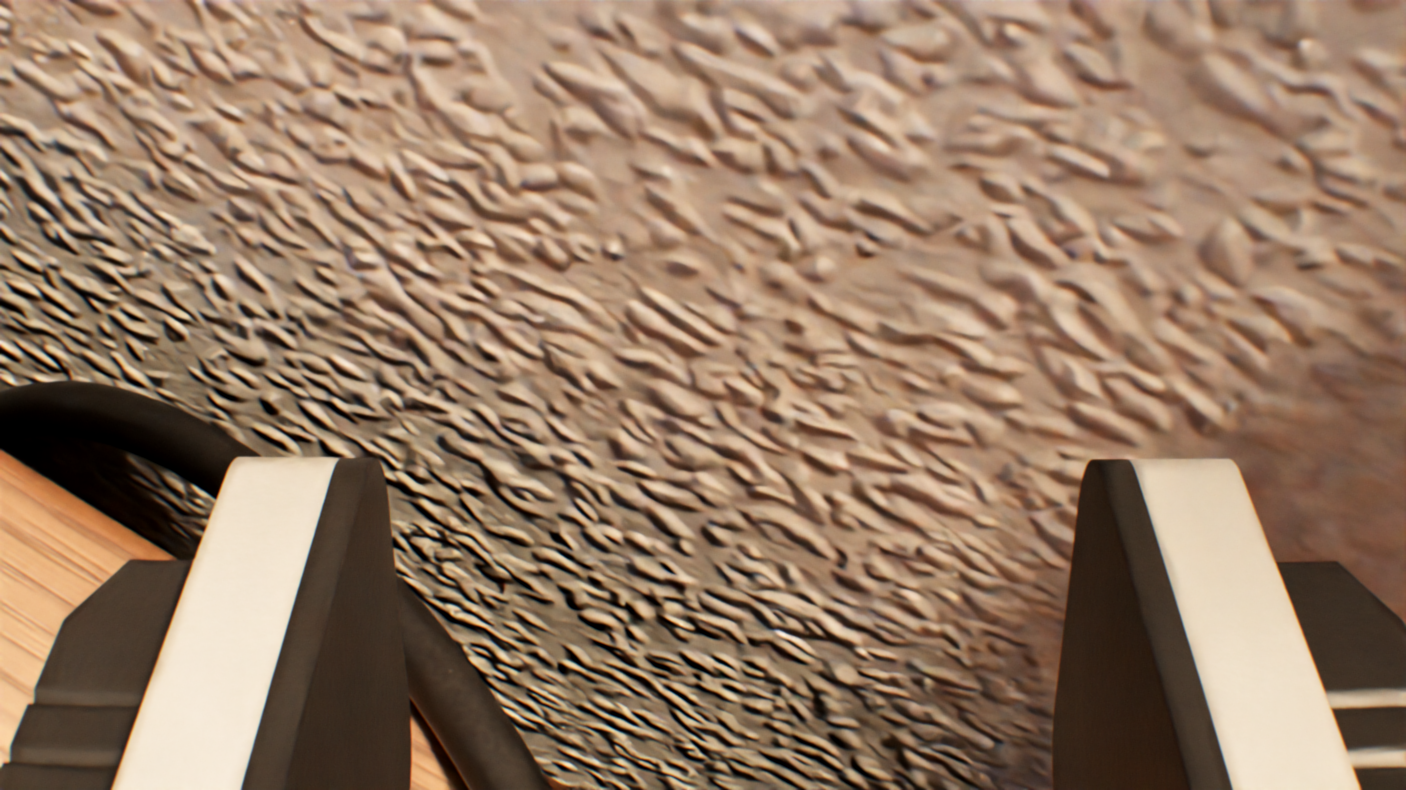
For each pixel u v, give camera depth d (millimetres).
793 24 152
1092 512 97
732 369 193
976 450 188
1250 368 163
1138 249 157
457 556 251
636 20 158
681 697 258
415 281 203
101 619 91
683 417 203
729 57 158
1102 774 94
